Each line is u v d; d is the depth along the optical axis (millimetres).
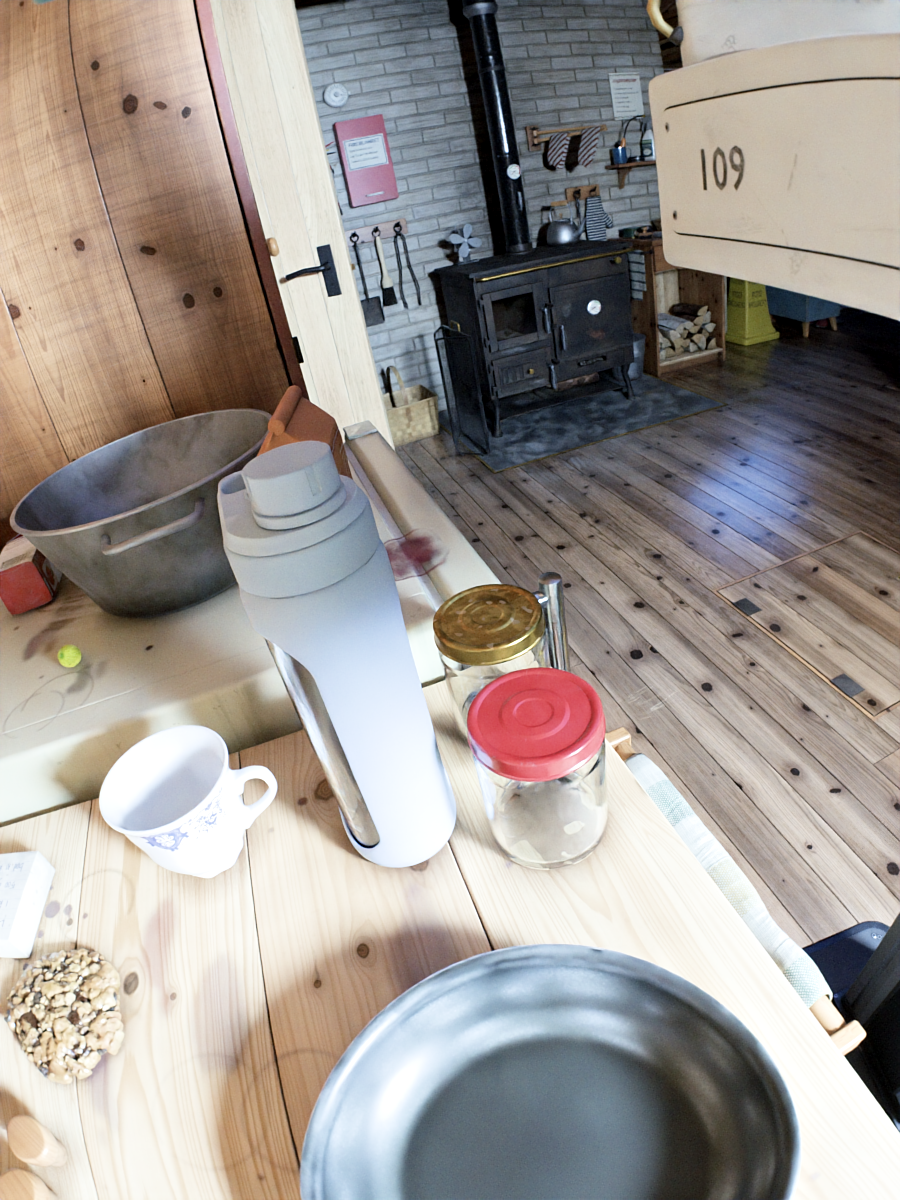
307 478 250
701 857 408
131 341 830
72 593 666
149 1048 293
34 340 783
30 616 642
